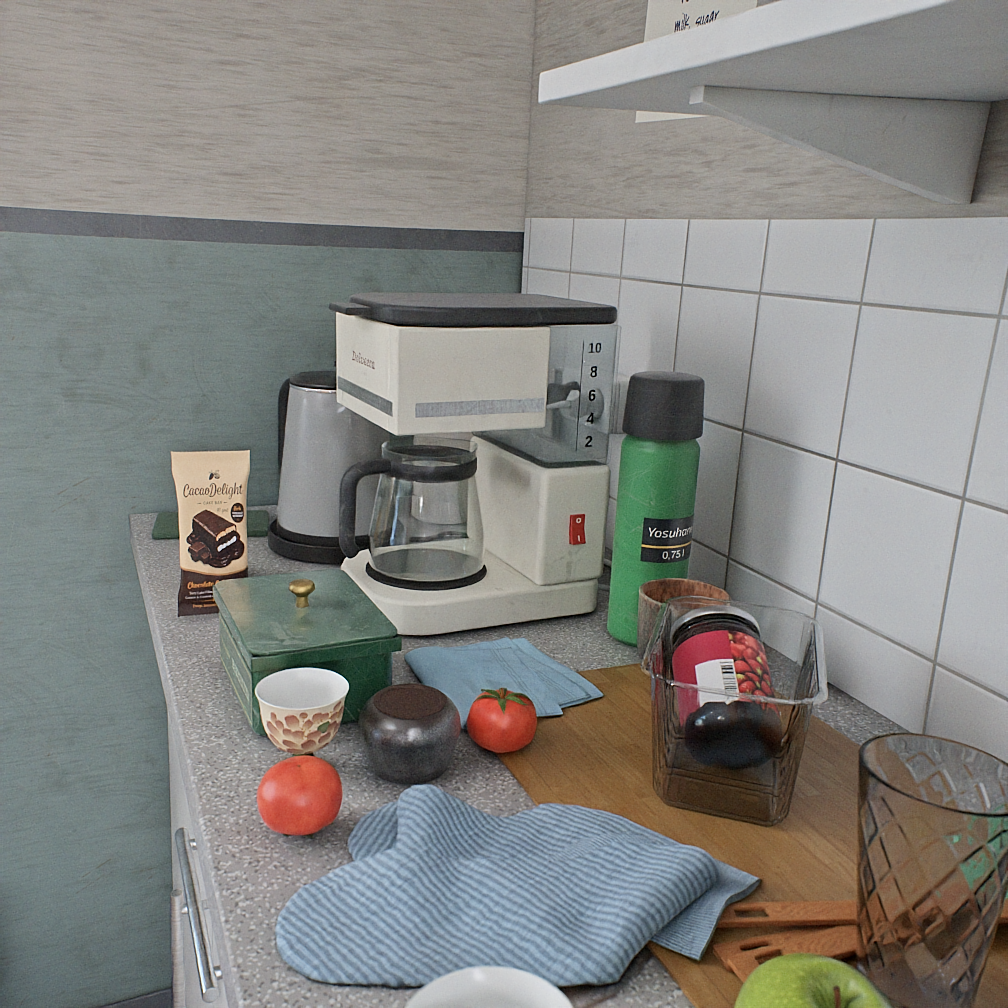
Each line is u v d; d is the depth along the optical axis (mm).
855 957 606
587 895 626
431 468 1028
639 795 758
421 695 789
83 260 1338
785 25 544
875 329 887
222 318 1420
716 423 1106
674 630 838
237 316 1426
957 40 537
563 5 1390
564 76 771
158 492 1452
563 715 875
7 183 1286
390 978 568
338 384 1102
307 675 795
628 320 1263
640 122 1227
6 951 1556
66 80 1281
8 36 1249
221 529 1044
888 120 755
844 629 946
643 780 779
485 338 964
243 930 609
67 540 1424
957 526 821
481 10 1440
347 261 1462
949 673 840
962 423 810
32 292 1327
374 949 589
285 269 1433
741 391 1062
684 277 1145
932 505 842
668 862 638
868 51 565
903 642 881
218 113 1351
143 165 1334
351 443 1229
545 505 1044
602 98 773
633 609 1019
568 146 1399
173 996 1016
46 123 1284
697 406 969
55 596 1439
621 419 1240
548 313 985
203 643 1004
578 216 1384
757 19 564
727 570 1105
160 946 1649
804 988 472
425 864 641
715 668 780
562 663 986
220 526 1043
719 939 613
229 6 1324
